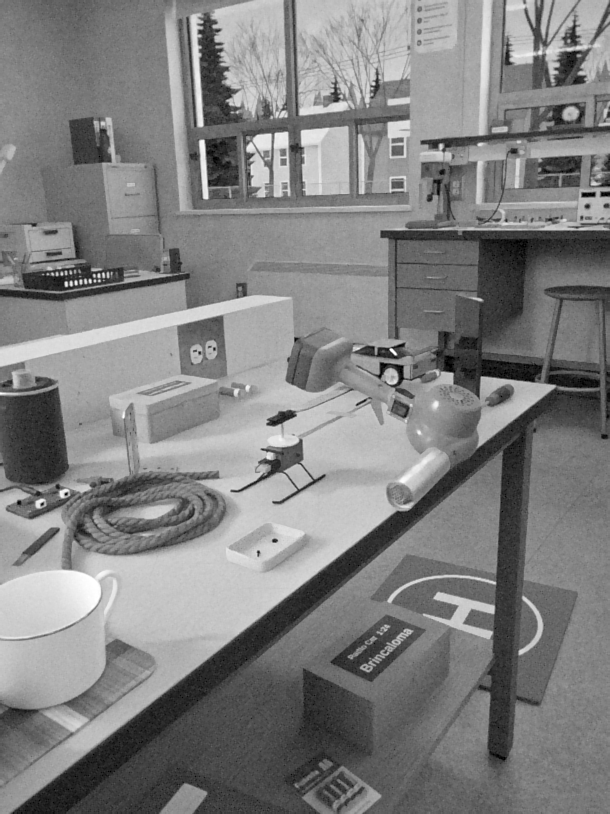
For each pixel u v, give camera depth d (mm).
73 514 726
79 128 4821
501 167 3834
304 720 1198
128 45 4954
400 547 2260
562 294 3059
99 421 1108
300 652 1375
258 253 4763
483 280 3310
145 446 989
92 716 474
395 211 4111
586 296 3010
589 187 3328
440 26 3695
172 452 962
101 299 3016
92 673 498
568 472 2793
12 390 823
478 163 3776
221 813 1016
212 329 1297
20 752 445
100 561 680
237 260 4883
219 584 632
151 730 490
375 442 970
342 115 4290
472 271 3262
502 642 1335
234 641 554
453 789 1346
